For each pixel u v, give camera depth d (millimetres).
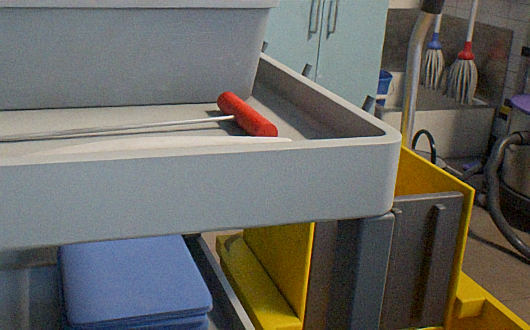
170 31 547
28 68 527
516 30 2460
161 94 567
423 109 2461
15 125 501
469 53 2603
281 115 556
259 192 392
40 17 515
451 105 2777
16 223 356
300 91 561
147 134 493
